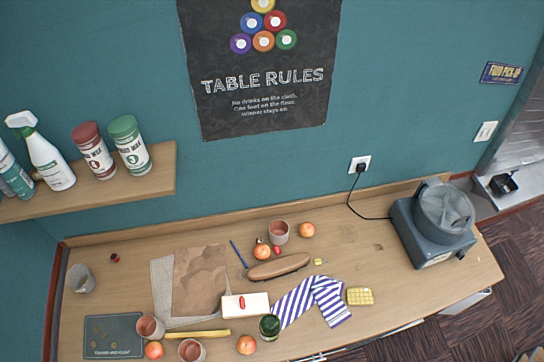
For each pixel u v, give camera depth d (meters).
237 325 0.915
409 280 0.999
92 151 0.637
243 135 0.868
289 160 1.000
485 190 1.283
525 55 0.781
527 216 2.181
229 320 0.927
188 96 0.727
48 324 0.855
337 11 0.615
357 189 1.214
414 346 1.568
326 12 0.614
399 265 1.044
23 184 0.640
